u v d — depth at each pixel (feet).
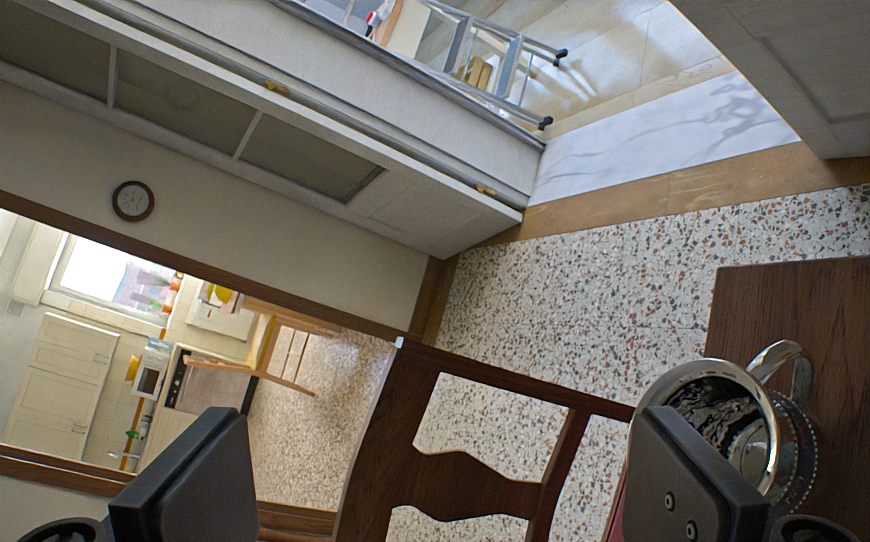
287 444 12.700
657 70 6.027
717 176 4.824
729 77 5.038
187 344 17.698
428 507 2.573
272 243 7.595
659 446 0.298
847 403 1.245
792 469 1.075
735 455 1.454
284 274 7.662
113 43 5.024
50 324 14.608
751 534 0.219
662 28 6.176
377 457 2.471
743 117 4.749
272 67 5.704
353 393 10.313
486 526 5.858
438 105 6.750
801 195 4.003
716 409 1.429
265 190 7.579
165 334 17.336
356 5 16.069
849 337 1.297
